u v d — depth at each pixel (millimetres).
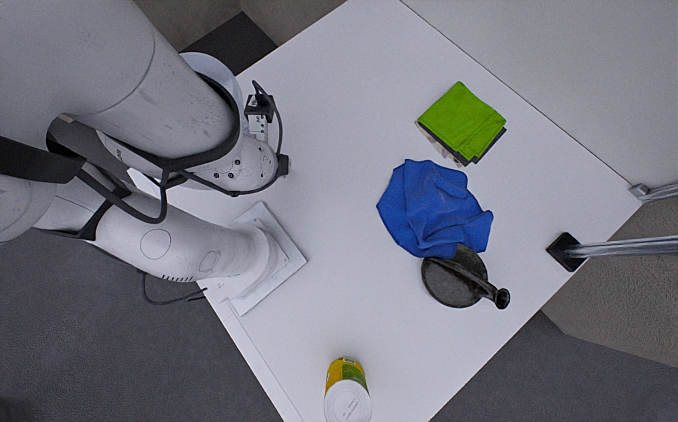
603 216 523
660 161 475
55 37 100
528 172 555
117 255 266
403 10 691
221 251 307
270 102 362
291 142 603
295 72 655
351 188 565
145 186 595
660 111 432
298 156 592
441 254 477
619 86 453
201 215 566
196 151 205
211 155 209
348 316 497
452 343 476
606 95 476
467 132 573
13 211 108
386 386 463
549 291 491
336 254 529
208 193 579
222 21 1881
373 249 528
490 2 530
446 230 503
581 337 1163
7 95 97
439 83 625
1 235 110
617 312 892
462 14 591
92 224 253
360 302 503
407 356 474
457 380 460
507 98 605
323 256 530
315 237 541
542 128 580
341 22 691
